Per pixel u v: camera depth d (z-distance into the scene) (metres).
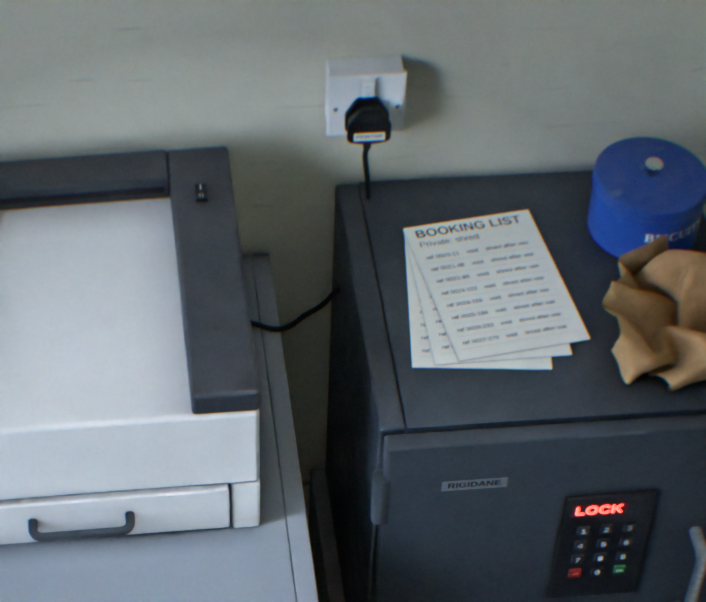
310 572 2.042
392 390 2.044
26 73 2.091
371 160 2.239
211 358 1.931
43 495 2.002
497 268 2.146
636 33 2.111
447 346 2.077
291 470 2.123
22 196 2.090
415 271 2.145
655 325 2.082
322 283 2.397
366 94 2.102
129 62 2.092
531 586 2.218
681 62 2.149
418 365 2.063
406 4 2.058
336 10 2.057
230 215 2.053
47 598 2.025
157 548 2.062
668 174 2.121
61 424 1.922
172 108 2.151
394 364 2.068
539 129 2.219
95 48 2.072
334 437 2.489
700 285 2.069
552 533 2.141
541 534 2.140
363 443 2.169
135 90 2.125
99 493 2.015
